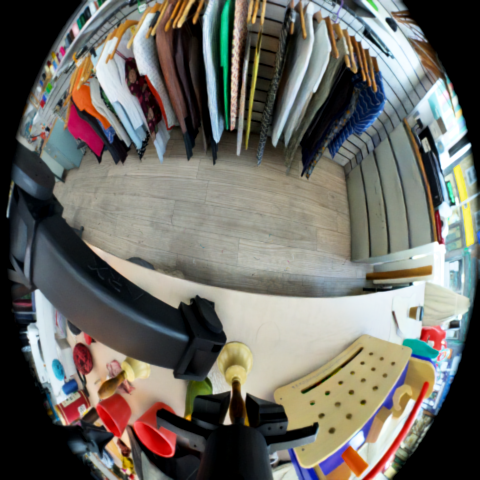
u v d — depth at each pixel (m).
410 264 0.643
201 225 1.140
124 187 1.139
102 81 0.282
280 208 1.214
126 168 1.174
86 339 0.182
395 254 0.649
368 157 0.918
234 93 0.561
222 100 0.783
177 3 0.191
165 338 0.111
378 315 0.296
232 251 1.126
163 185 1.171
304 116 0.695
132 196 1.131
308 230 1.204
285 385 0.255
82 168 1.129
